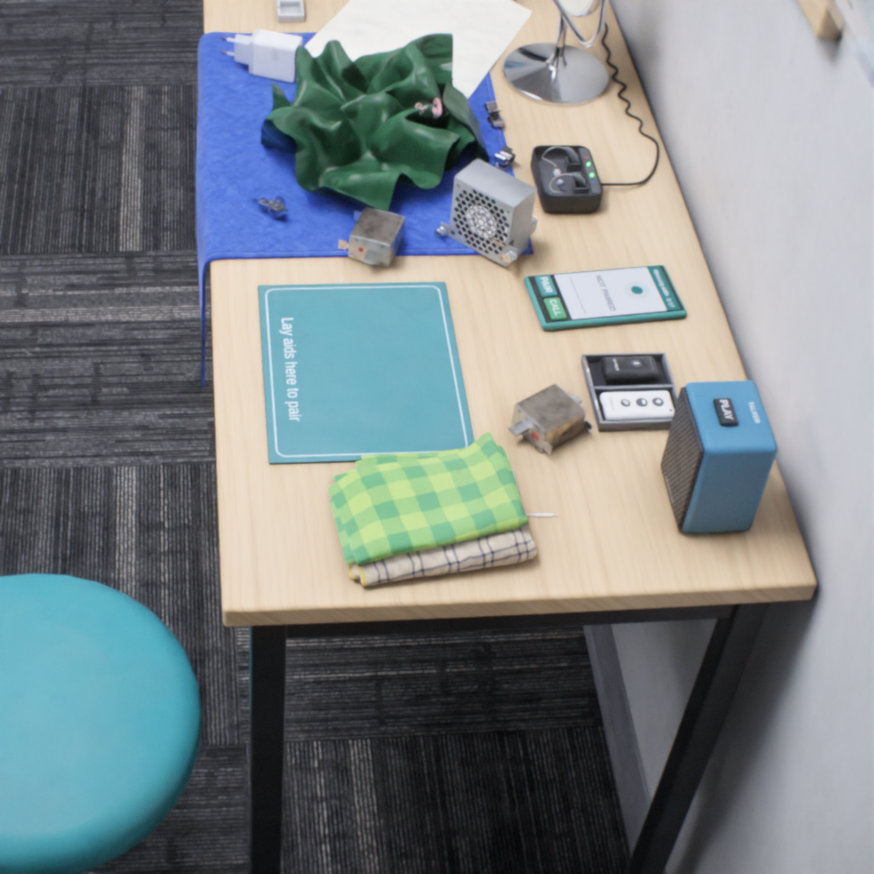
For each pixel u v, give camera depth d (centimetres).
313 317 159.3
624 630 209.9
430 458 145.0
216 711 215.7
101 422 251.3
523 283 165.1
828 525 138.9
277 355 155.3
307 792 207.8
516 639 226.9
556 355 158.0
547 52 193.1
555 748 214.6
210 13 197.3
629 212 174.3
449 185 175.1
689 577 139.5
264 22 196.4
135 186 292.5
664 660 191.4
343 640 225.2
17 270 274.9
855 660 133.1
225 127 180.1
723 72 163.2
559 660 224.8
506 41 196.3
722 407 137.5
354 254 165.2
